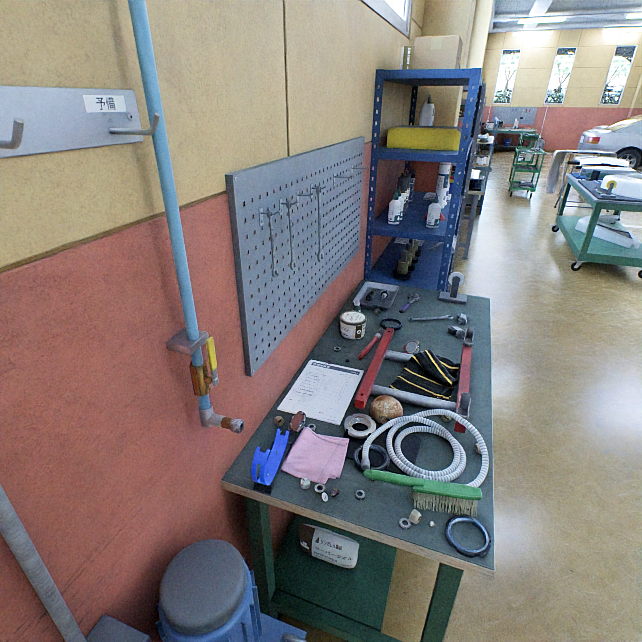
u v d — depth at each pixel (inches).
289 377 55.76
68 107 19.74
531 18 446.17
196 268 31.69
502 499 76.08
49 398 21.49
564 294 157.10
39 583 21.30
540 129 584.95
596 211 164.42
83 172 21.22
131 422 27.71
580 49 531.65
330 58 50.50
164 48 24.98
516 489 78.06
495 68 571.23
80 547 25.28
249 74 34.22
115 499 27.50
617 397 102.53
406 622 58.06
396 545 36.65
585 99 552.70
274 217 41.57
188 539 37.52
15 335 19.22
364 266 88.59
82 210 21.54
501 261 189.05
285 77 40.70
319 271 58.16
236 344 39.89
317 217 53.60
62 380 22.05
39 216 19.42
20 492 20.83
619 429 92.51
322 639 56.17
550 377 109.80
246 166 36.23
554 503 75.39
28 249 19.19
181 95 27.05
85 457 24.45
